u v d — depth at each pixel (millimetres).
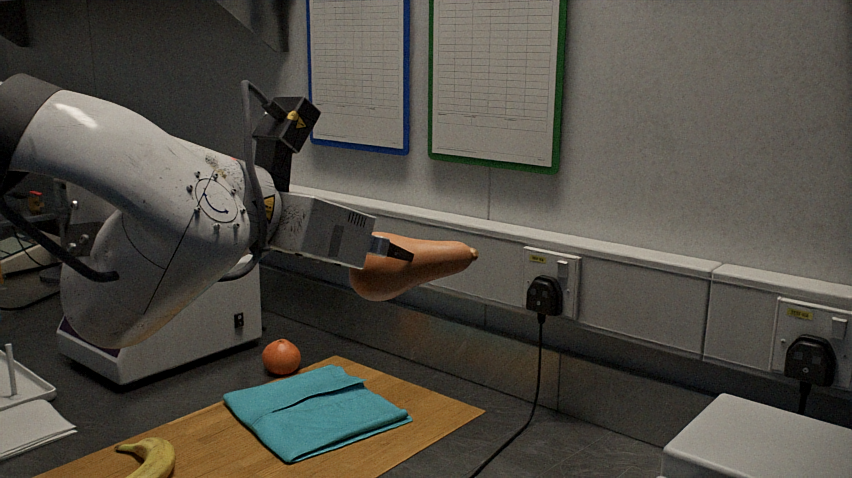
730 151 890
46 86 434
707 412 768
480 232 1089
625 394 1003
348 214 609
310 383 1136
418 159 1199
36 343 1301
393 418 1025
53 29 1885
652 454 968
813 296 816
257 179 566
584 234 1034
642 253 952
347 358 1255
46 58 1936
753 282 854
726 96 882
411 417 1047
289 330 1376
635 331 959
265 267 1455
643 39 932
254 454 954
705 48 887
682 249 949
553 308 998
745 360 876
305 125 614
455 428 1026
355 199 1268
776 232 873
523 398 1113
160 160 440
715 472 671
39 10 1914
